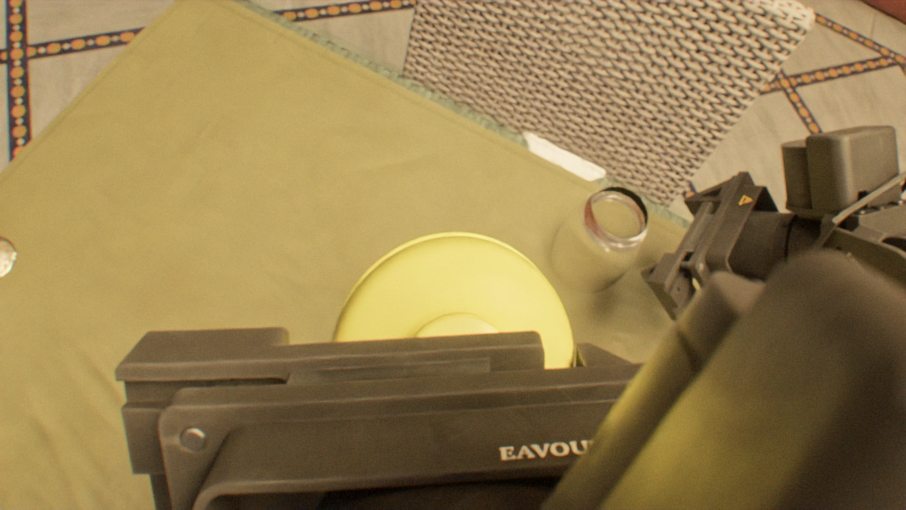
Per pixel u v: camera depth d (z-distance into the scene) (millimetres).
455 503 116
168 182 671
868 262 442
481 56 1035
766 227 543
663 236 769
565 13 933
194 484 133
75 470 528
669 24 886
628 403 64
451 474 119
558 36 960
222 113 722
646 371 65
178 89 724
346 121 751
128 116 695
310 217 686
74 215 632
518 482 124
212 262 642
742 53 876
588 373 143
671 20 919
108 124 686
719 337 56
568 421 134
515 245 722
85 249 619
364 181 719
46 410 544
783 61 871
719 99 941
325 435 129
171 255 636
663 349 65
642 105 992
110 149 673
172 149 689
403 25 1810
